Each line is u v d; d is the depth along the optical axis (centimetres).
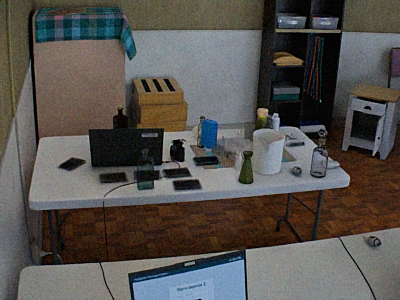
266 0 455.2
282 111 503.4
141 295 130.1
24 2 284.5
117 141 234.7
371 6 499.8
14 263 177.6
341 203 373.3
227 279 141.2
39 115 331.5
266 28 459.0
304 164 262.1
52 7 353.7
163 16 440.0
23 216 225.1
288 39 479.4
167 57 452.7
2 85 189.2
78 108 338.6
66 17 315.8
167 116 416.4
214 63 468.3
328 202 374.1
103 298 152.5
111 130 229.5
